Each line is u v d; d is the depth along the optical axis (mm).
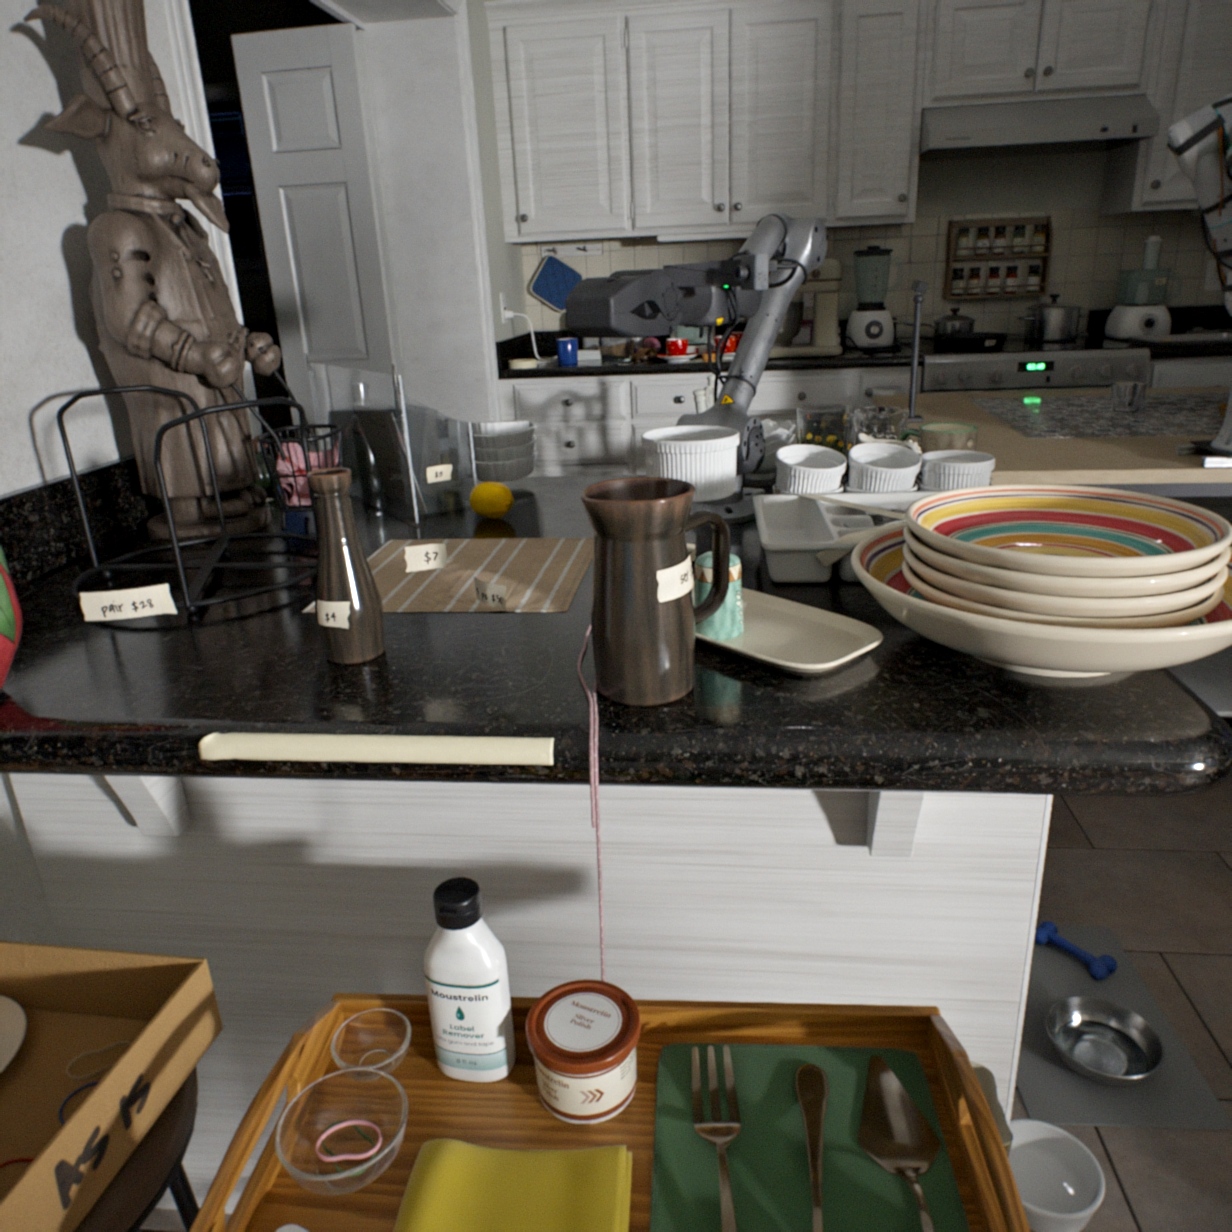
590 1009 707
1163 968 1694
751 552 1110
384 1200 632
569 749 691
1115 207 3522
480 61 3306
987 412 2744
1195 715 675
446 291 3291
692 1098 696
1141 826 2114
